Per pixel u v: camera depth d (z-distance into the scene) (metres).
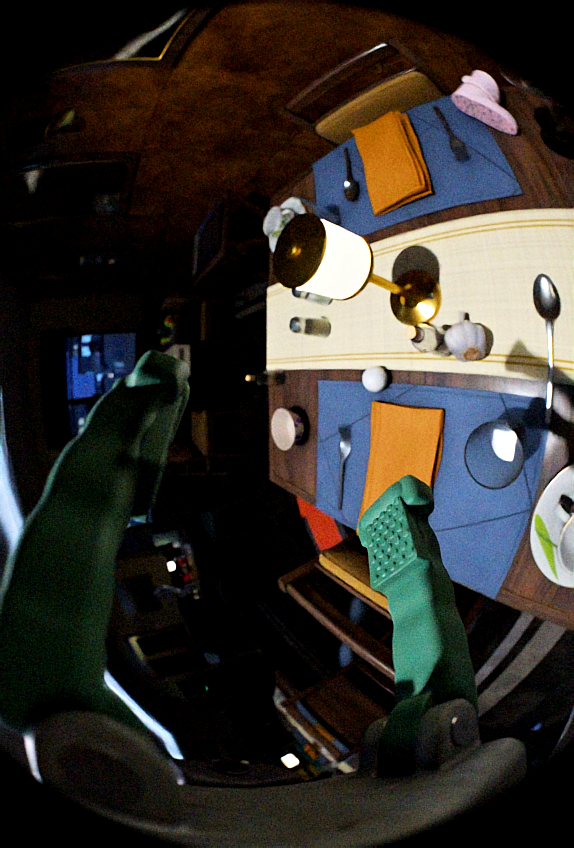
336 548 0.605
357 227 0.419
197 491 2.777
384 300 0.411
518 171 0.137
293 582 0.562
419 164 0.259
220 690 3.745
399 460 0.415
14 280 1.332
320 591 1.895
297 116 0.358
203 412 2.291
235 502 2.620
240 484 2.966
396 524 0.086
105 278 2.053
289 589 0.545
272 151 0.780
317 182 0.473
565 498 0.189
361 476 0.505
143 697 2.870
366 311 0.448
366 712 0.657
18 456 1.765
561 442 0.203
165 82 0.258
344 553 0.578
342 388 0.524
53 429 2.383
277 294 0.676
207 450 2.414
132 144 0.557
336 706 0.719
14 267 1.136
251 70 0.277
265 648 3.148
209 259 1.180
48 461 2.406
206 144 0.686
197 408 2.428
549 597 0.187
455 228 0.268
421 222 0.312
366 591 0.459
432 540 0.082
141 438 0.053
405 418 0.393
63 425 2.451
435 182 0.260
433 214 0.289
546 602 0.189
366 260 0.234
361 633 0.397
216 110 0.478
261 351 2.270
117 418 0.054
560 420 0.203
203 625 3.428
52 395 2.317
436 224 0.291
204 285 2.780
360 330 0.467
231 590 3.981
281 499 2.245
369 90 0.218
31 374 2.147
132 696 2.386
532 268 0.193
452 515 0.345
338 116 0.318
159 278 2.369
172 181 0.922
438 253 0.306
